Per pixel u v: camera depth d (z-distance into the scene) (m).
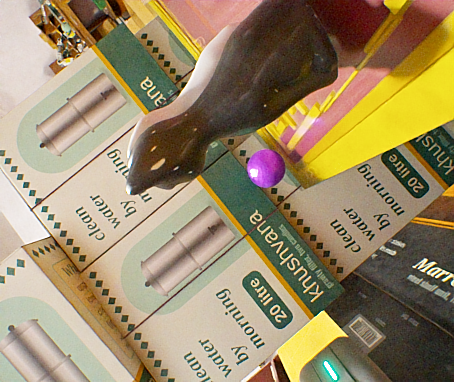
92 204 0.536
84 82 0.551
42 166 0.541
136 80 0.550
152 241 0.524
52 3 4.053
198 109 0.154
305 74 0.154
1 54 4.998
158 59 0.605
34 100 0.550
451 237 1.071
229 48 0.151
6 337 0.449
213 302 0.511
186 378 0.500
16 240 3.747
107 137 0.544
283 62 0.146
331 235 0.550
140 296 0.516
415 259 1.102
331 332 0.927
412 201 0.552
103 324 0.487
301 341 1.066
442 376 0.742
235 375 0.498
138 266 0.521
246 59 0.146
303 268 0.511
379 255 1.249
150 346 0.507
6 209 3.883
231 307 0.509
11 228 3.823
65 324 0.453
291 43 0.143
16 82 5.625
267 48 0.143
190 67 0.604
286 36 0.142
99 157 0.541
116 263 0.523
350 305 1.147
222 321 0.507
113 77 0.551
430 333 0.850
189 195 0.530
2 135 0.546
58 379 0.454
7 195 3.898
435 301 0.913
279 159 0.355
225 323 0.507
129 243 0.525
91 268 0.523
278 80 0.149
